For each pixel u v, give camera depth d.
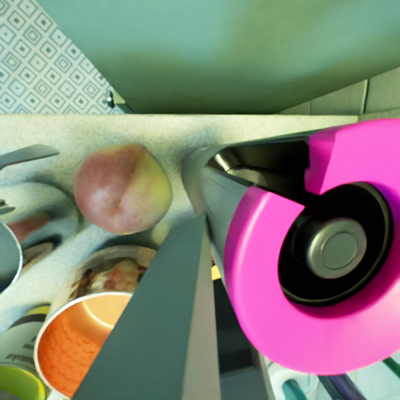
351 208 0.065
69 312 0.227
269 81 0.240
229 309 0.065
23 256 0.137
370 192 0.052
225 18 0.125
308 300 0.058
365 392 0.268
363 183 0.052
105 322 0.252
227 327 0.061
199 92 0.279
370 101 0.240
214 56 0.175
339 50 0.169
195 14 0.121
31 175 0.204
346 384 0.208
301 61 0.188
